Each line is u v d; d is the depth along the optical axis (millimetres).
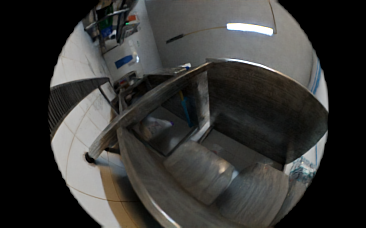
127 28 927
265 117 358
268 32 548
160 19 1964
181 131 956
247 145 614
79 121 131
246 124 509
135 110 216
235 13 733
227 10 771
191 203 123
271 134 363
